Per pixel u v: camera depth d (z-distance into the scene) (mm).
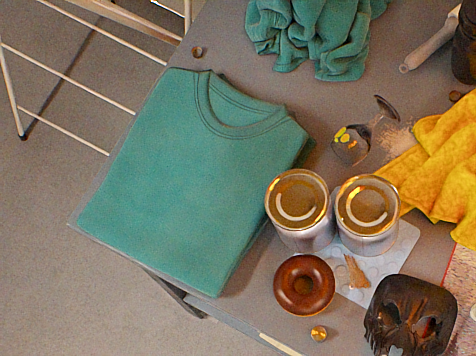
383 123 1510
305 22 1454
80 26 2448
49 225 2338
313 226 1352
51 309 2293
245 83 1533
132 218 1454
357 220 1354
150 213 1455
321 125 1513
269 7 1475
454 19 1497
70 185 2358
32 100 2410
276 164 1461
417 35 1539
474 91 1480
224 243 1438
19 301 2300
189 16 1705
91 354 2266
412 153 1492
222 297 1460
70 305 2294
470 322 1435
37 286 2307
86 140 2382
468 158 1454
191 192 1462
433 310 1388
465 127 1459
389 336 1380
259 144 1474
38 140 2387
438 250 1463
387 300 1399
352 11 1475
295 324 1447
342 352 1435
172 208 1458
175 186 1463
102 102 2402
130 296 2293
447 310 1410
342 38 1478
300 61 1533
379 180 1364
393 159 1496
